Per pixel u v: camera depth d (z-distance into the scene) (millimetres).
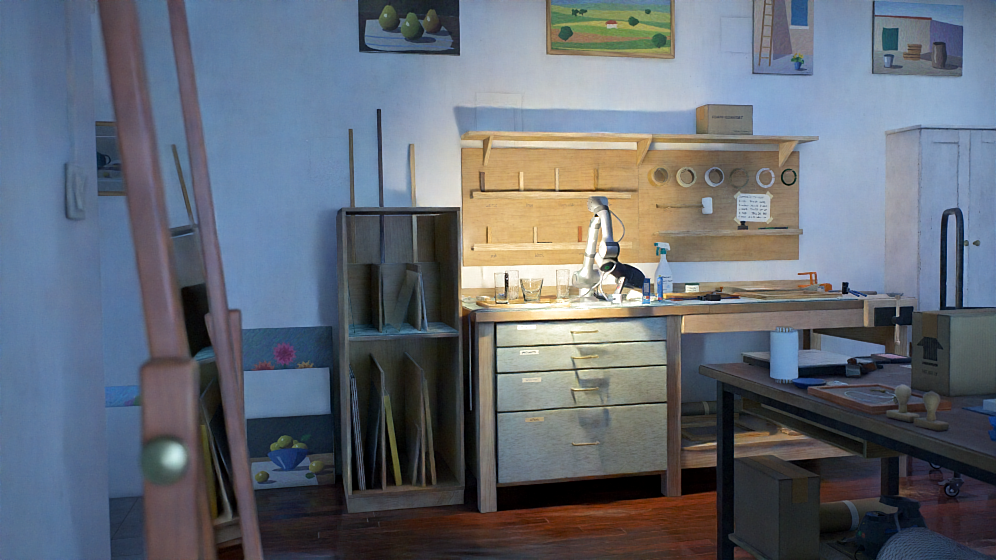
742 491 2566
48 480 1216
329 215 4212
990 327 2113
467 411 3958
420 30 4249
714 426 4243
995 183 4735
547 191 4436
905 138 4729
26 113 1158
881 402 1948
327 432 4120
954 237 4692
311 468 4082
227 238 4109
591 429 3706
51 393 1240
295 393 4128
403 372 4292
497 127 4380
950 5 4919
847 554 2441
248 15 4084
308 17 4147
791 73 4714
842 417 1962
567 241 4473
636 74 4535
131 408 3981
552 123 4444
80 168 1398
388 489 3692
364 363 4246
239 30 4078
